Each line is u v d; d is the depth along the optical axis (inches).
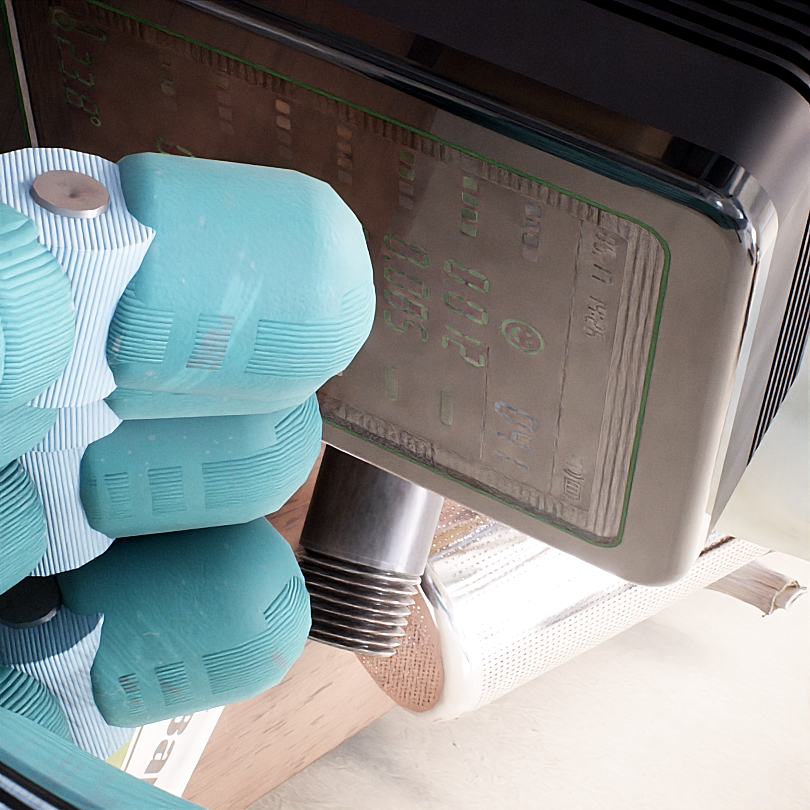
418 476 9.10
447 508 14.98
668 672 27.01
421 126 7.30
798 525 10.72
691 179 6.90
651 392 7.79
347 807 19.69
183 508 6.83
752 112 7.07
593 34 7.28
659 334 7.51
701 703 26.27
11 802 3.42
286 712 16.78
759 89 7.13
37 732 3.66
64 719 6.94
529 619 14.92
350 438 9.15
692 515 8.30
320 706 17.65
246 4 7.36
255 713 16.01
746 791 23.81
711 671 27.68
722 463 8.24
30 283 5.05
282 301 5.40
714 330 7.33
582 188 7.12
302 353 5.47
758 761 24.93
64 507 6.74
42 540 6.66
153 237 5.29
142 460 6.70
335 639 13.61
